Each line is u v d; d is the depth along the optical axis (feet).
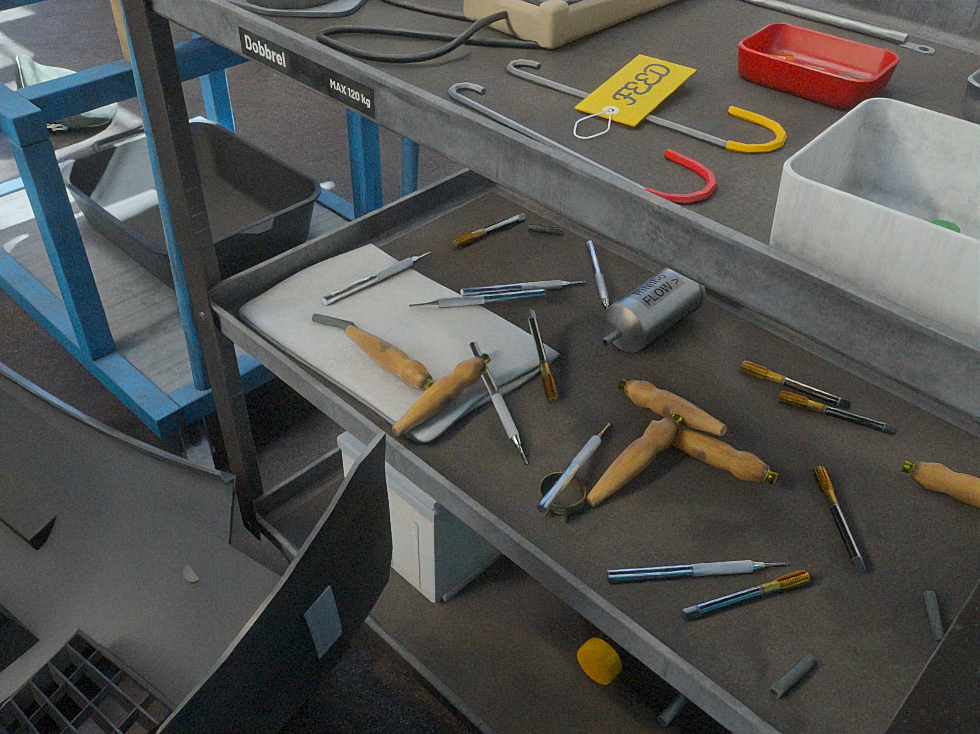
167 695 3.386
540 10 2.198
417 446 2.716
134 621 3.759
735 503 2.577
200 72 4.299
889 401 2.927
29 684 3.430
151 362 4.509
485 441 2.739
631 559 2.417
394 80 1.822
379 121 1.929
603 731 3.204
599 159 1.828
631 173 1.787
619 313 2.991
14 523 4.165
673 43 2.320
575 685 3.337
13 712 3.396
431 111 1.792
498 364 2.961
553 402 2.880
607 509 2.548
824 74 2.003
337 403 2.687
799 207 1.411
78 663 3.420
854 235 1.375
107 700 3.713
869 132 1.654
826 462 2.711
